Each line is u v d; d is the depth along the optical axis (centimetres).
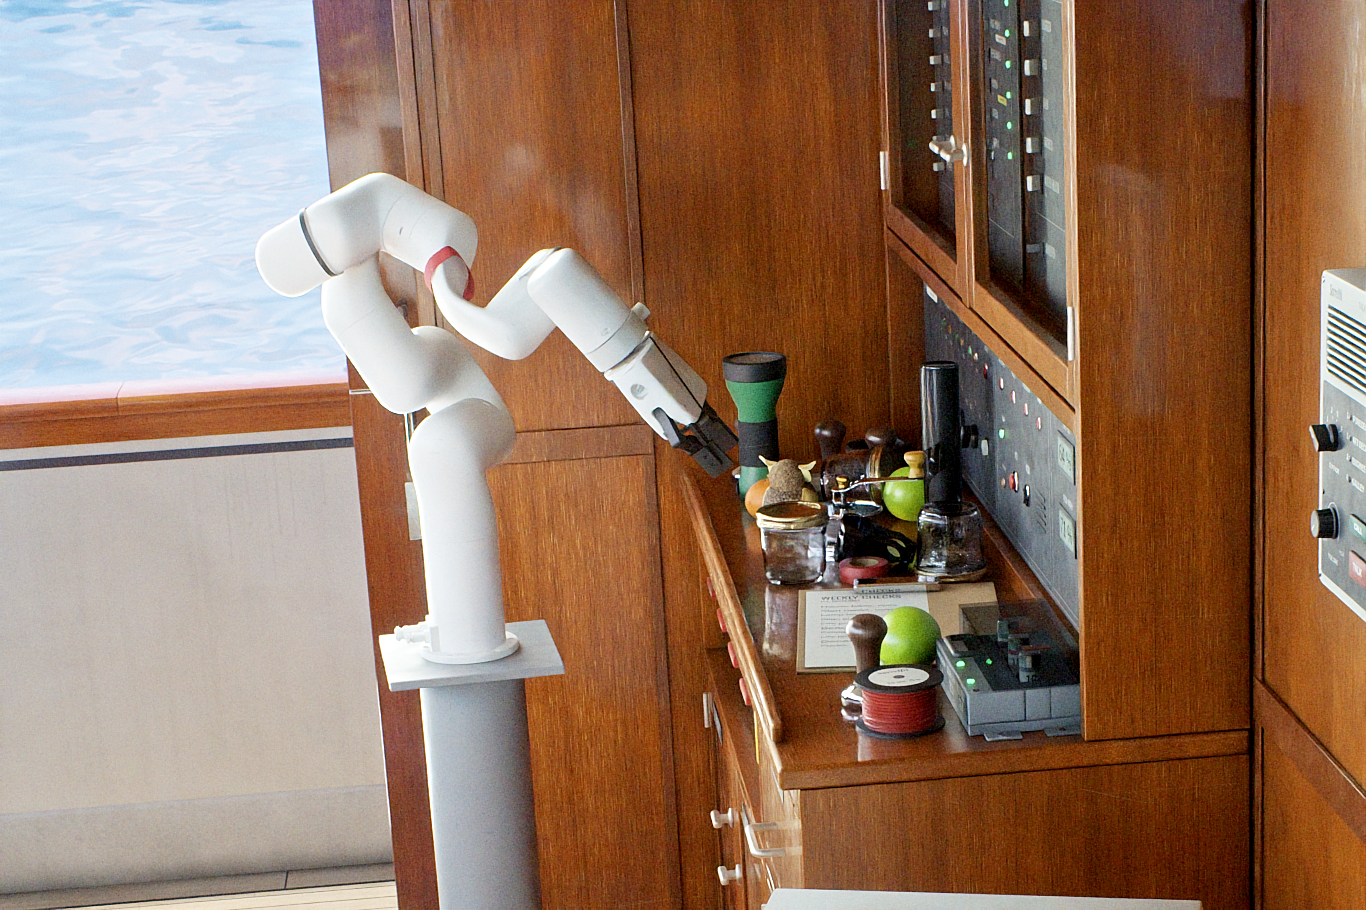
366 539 405.9
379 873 503.4
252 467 485.6
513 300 326.4
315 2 383.5
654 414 326.7
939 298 377.7
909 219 369.0
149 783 500.0
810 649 309.3
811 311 396.4
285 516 488.8
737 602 323.6
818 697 294.9
